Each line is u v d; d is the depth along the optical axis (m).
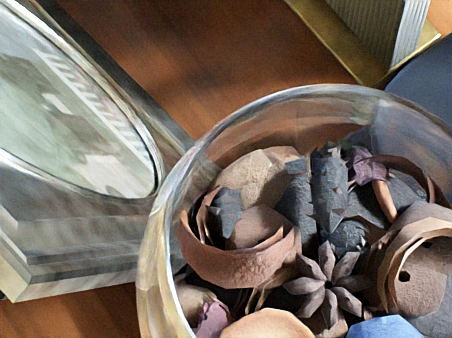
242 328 0.415
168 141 0.784
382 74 0.824
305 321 0.418
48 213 0.539
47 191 0.555
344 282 0.416
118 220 0.583
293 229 0.426
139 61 0.836
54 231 0.519
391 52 0.798
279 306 0.426
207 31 0.841
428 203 0.432
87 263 0.509
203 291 0.427
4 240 0.468
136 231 0.596
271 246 0.412
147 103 0.808
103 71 0.799
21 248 0.485
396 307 0.420
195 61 0.835
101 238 0.556
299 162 0.442
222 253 0.413
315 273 0.417
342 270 0.417
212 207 0.431
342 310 0.425
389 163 0.439
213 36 0.840
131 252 0.562
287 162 0.443
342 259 0.419
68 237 0.527
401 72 0.646
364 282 0.416
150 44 0.839
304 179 0.440
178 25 0.843
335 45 0.831
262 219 0.429
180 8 0.847
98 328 0.781
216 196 0.434
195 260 0.424
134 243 0.576
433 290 0.421
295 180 0.440
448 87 0.633
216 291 0.428
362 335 0.398
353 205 0.437
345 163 0.428
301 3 0.841
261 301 0.425
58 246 0.514
